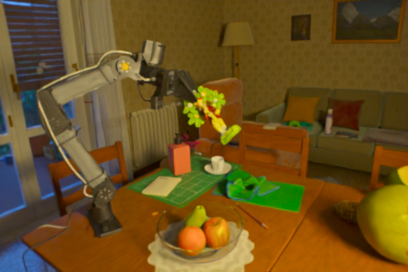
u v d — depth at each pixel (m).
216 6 3.910
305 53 3.562
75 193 1.339
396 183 0.849
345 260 0.726
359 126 3.144
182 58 3.472
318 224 0.884
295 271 0.700
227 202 1.029
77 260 0.763
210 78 4.023
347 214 0.886
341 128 3.092
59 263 0.752
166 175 1.268
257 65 3.966
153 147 3.073
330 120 2.827
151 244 0.819
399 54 2.989
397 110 2.888
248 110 4.223
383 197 0.679
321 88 3.333
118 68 0.810
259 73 3.978
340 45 3.311
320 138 2.862
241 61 4.090
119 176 1.523
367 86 3.257
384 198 0.674
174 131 3.324
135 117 2.824
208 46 3.882
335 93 3.236
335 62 3.391
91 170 0.865
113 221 0.922
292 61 3.679
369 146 2.618
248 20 3.878
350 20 3.173
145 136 3.002
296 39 3.567
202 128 2.359
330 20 3.302
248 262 0.736
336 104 3.127
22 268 1.798
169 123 3.242
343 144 2.747
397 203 0.647
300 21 3.490
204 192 1.107
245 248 0.788
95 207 0.887
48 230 0.900
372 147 2.622
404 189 0.678
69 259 0.767
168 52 3.260
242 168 1.318
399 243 0.630
